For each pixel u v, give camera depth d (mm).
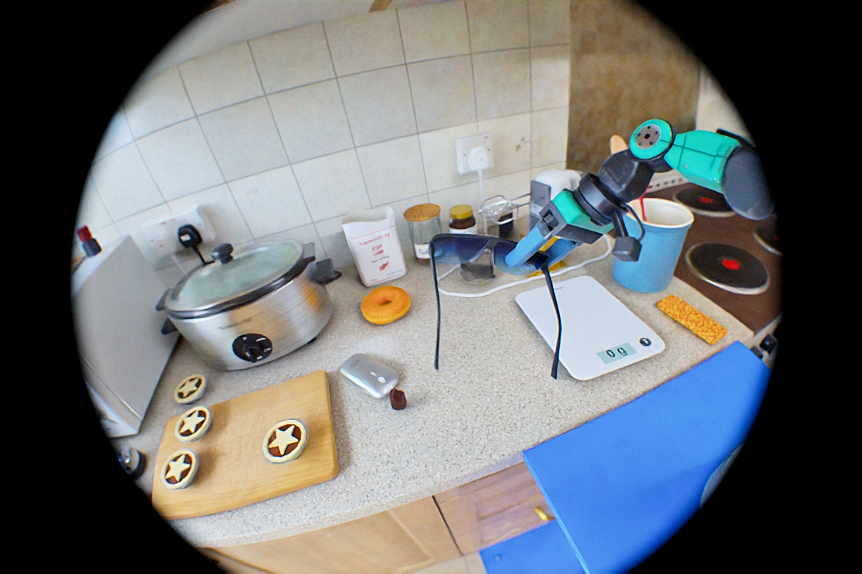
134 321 543
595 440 353
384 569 712
